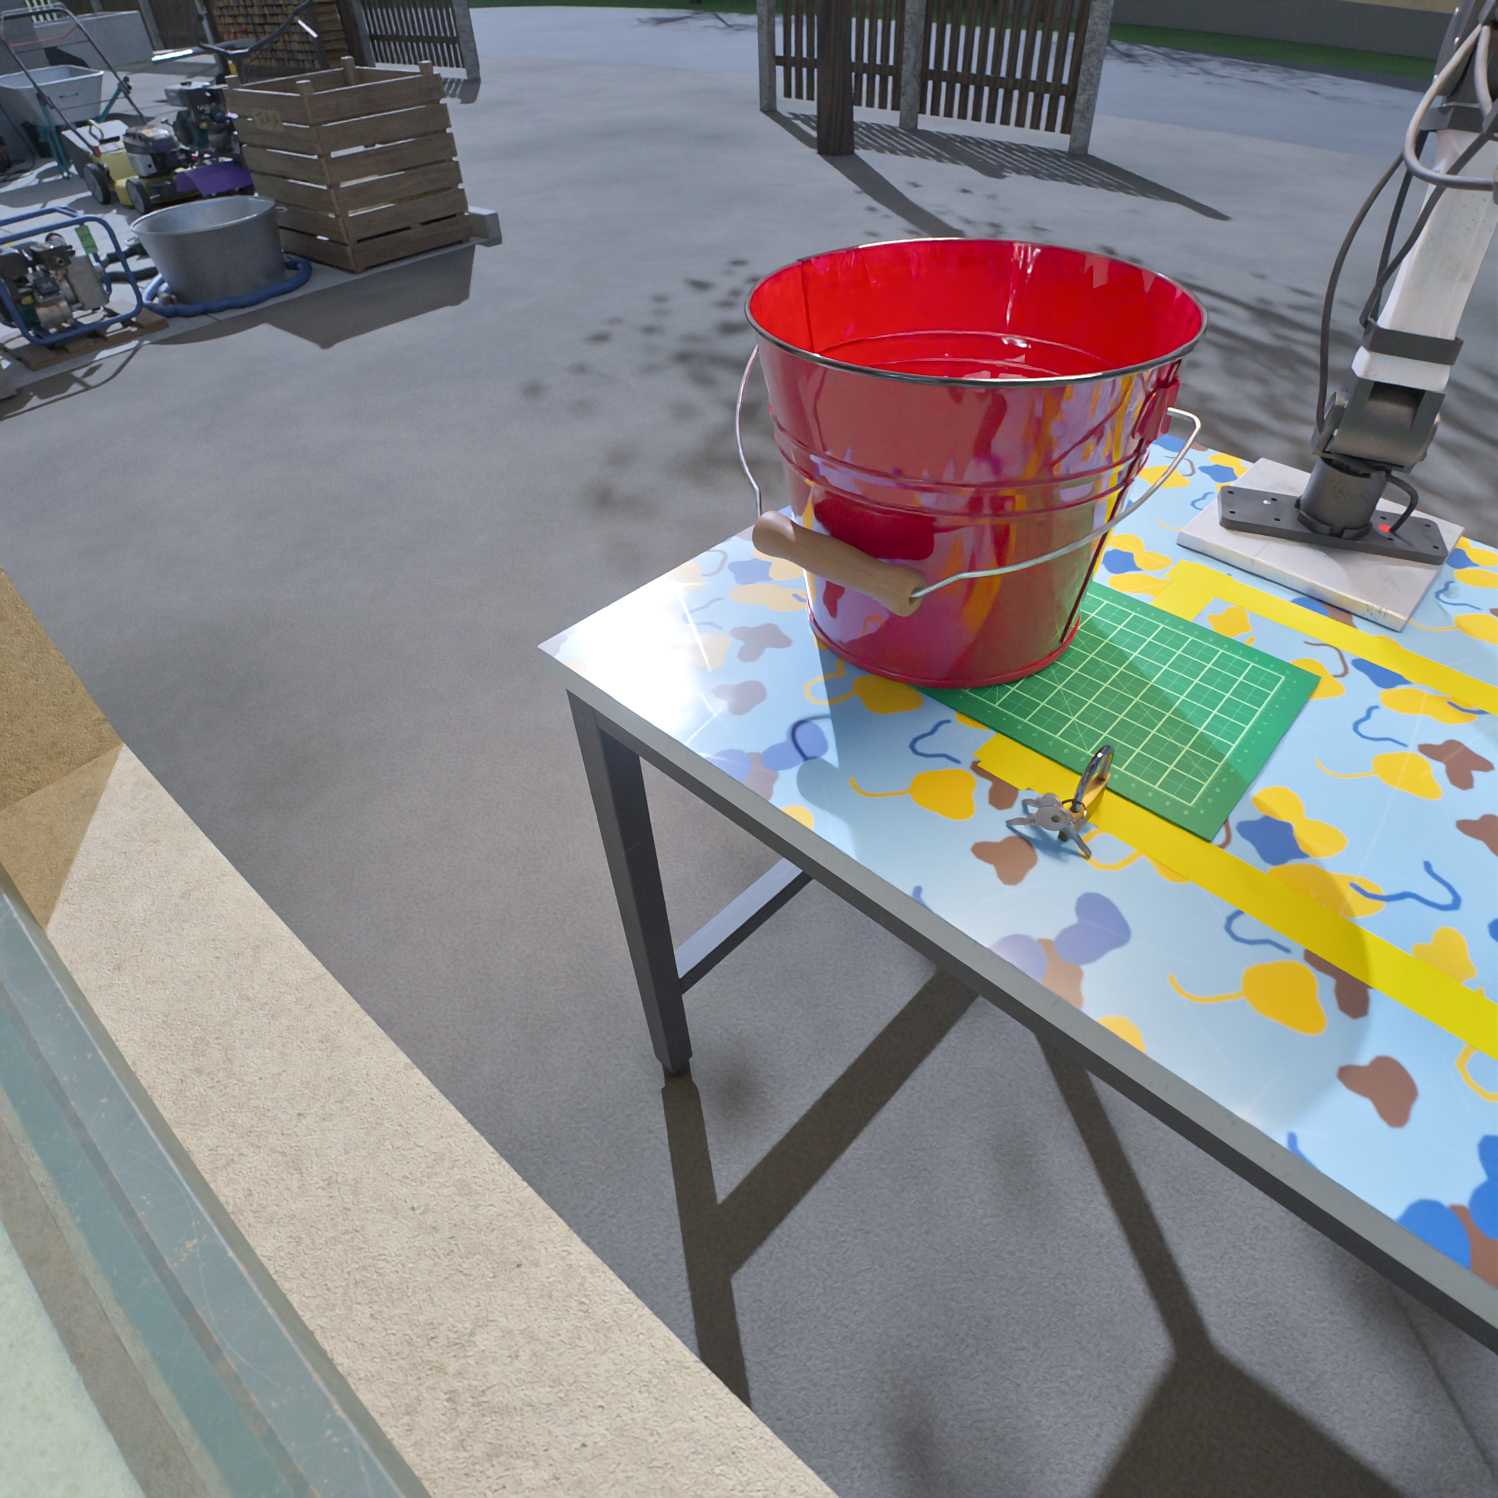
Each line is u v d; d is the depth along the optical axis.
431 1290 0.421
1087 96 5.366
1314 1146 0.428
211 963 0.553
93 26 7.608
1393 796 0.592
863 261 0.677
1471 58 0.552
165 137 4.926
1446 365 0.658
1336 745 0.628
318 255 3.994
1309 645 0.711
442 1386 0.393
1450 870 0.547
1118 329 0.647
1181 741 0.629
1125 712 0.651
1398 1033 0.469
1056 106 5.627
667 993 1.083
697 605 0.757
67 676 0.644
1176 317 0.588
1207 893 0.539
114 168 5.183
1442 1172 0.416
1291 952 0.508
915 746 0.633
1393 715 0.650
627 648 0.717
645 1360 0.400
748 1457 0.373
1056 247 0.658
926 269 0.692
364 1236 0.439
